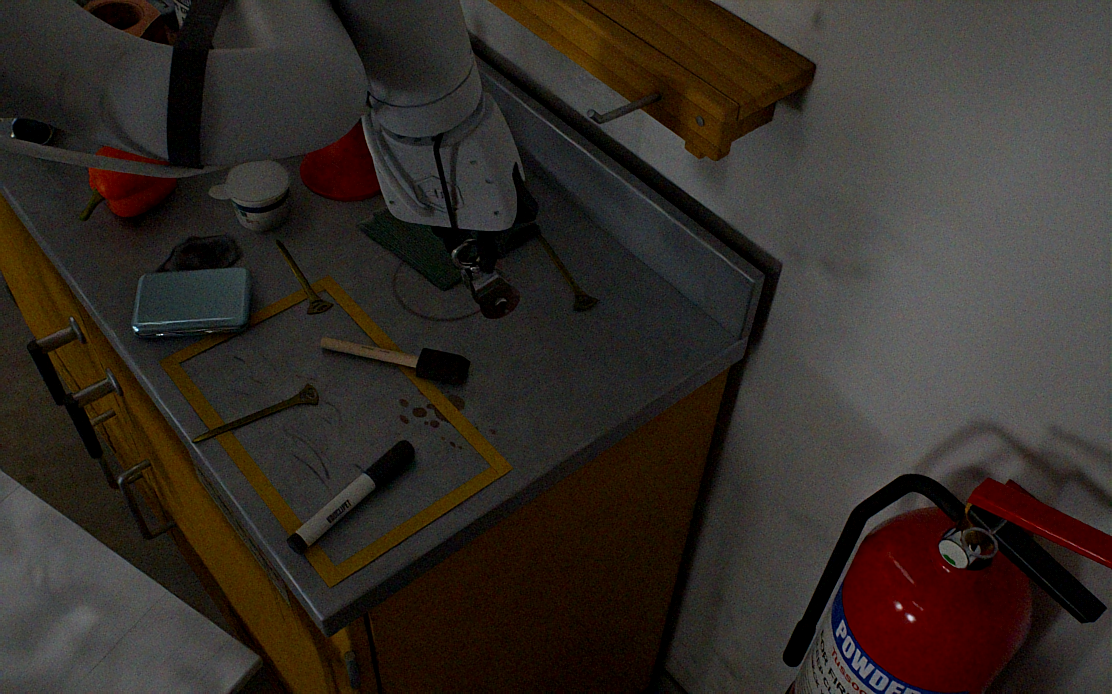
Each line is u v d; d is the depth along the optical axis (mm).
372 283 1102
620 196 1109
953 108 789
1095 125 708
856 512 926
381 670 1006
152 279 1067
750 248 1046
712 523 1357
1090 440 831
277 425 979
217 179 1203
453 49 671
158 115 559
